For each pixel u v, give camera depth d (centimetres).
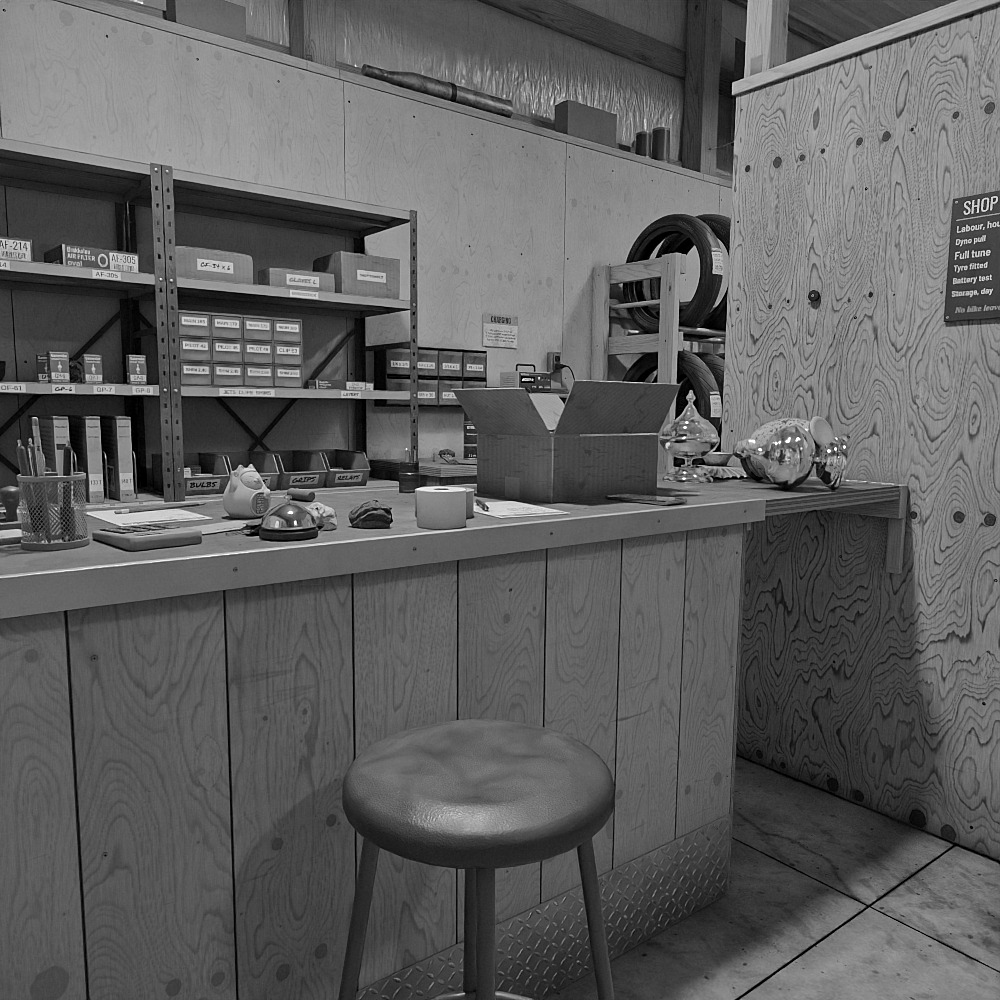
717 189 479.3
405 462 182.3
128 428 252.4
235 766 114.1
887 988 161.7
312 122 325.3
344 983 102.7
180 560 102.1
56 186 271.8
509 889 148.8
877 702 228.9
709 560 174.8
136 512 144.3
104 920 105.4
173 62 291.7
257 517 140.6
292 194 276.4
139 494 274.0
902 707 223.3
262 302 317.3
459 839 85.6
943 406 209.5
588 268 423.7
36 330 274.4
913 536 217.8
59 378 244.0
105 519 135.3
